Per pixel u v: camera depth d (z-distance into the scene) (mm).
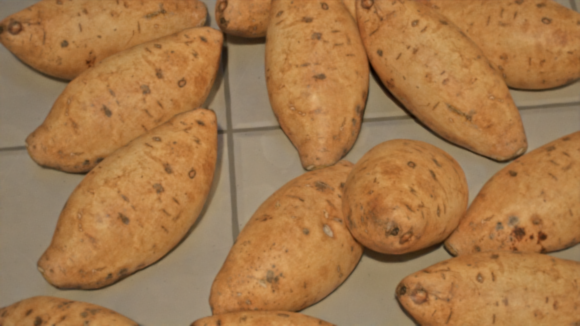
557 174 715
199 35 792
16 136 818
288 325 662
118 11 809
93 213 717
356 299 732
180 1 836
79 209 720
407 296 674
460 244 723
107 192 720
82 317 670
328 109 773
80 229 717
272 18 800
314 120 773
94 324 667
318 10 789
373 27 780
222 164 797
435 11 790
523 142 774
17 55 808
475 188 778
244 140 809
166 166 731
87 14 805
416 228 665
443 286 670
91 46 808
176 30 830
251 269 691
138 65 777
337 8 794
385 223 657
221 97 832
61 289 744
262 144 806
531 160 727
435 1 826
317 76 776
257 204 777
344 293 735
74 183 792
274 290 691
